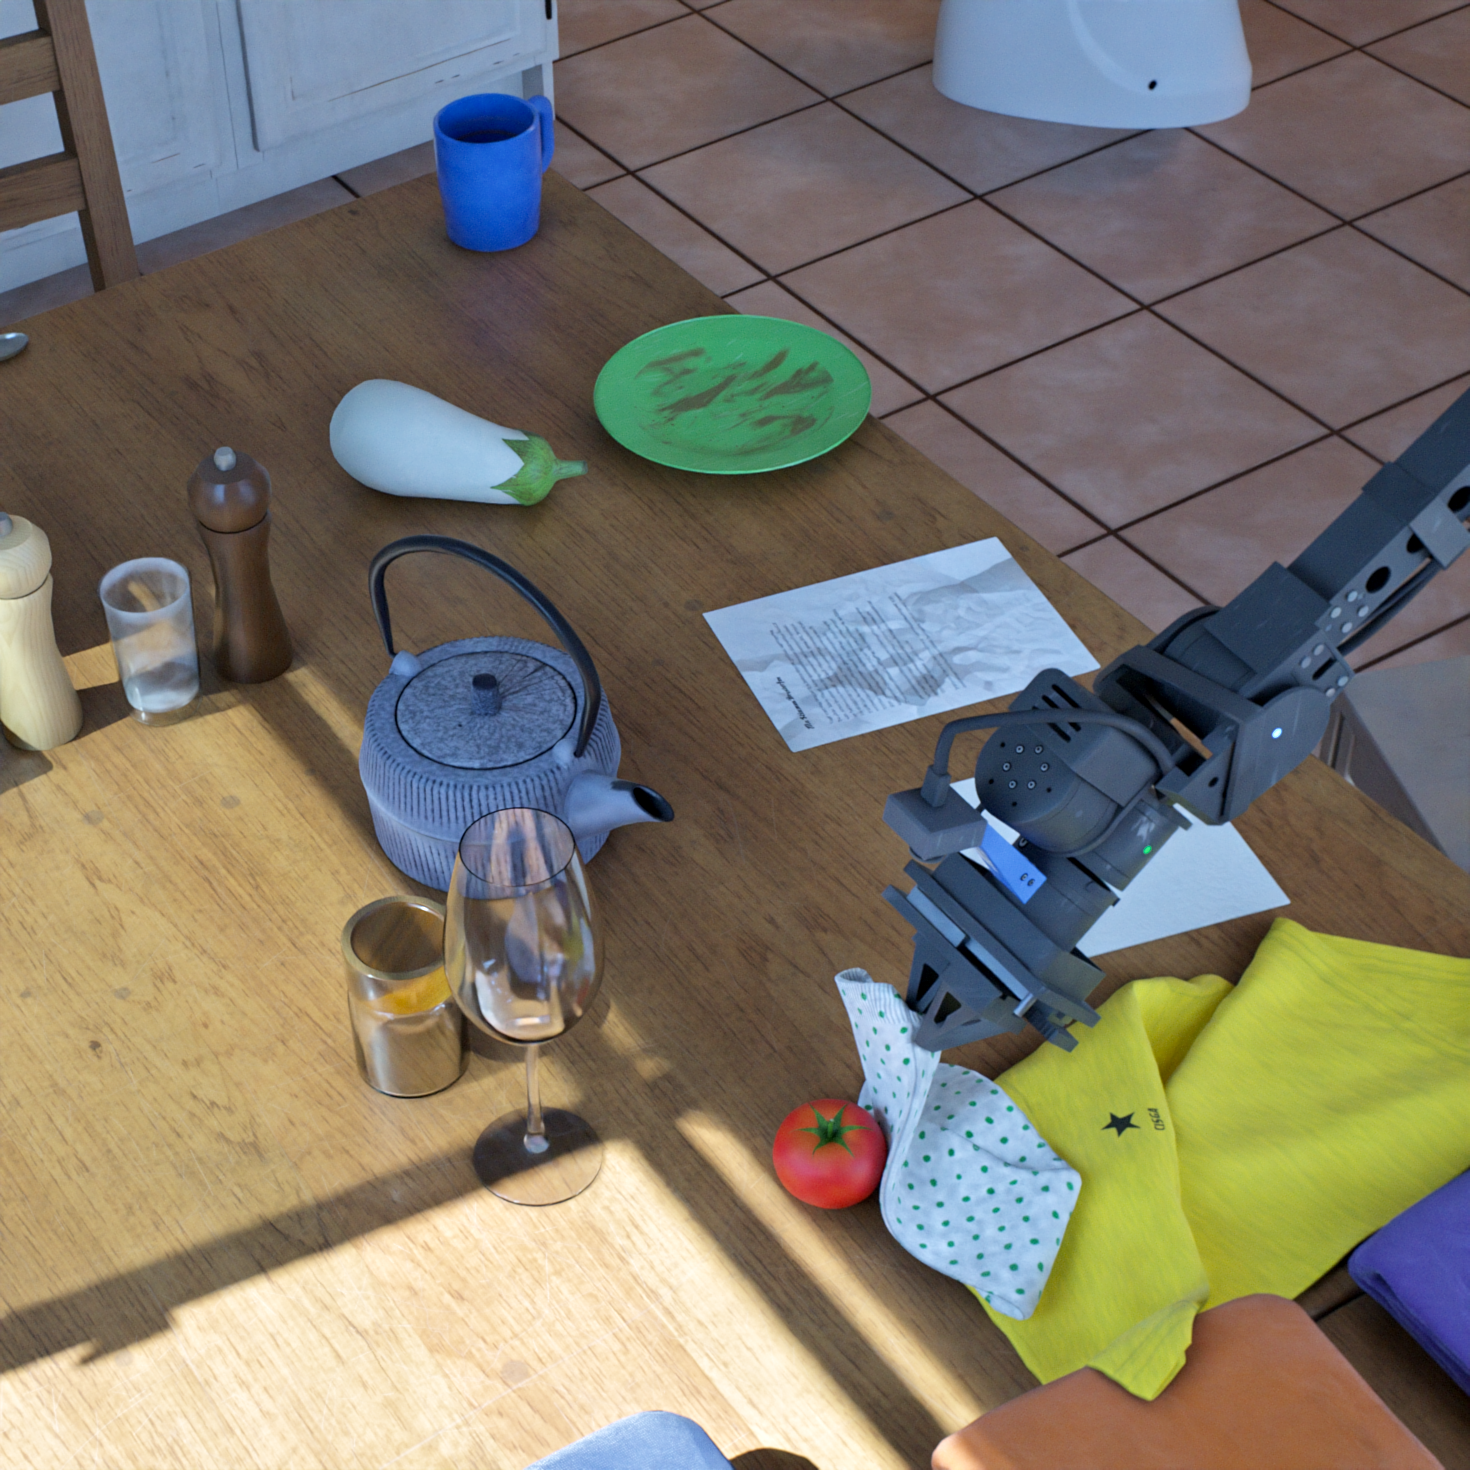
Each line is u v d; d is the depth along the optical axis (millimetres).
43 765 1807
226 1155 1553
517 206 2197
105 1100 1590
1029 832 1384
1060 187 3658
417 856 1680
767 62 3962
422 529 1963
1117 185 3651
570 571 1915
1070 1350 1413
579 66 3994
